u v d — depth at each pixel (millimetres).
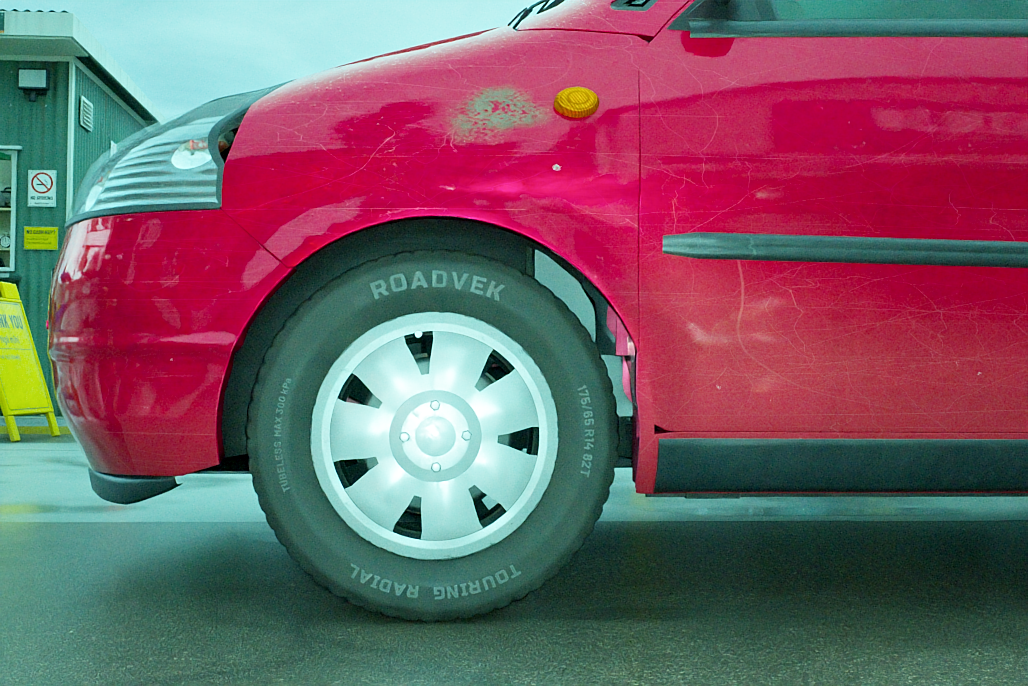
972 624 2001
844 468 2021
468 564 1980
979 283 2019
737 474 2013
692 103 1990
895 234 2009
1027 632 1941
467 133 1961
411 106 1967
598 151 1970
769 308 1994
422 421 1956
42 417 8433
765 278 1992
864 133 2005
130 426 1981
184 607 2091
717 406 1992
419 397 1961
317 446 1958
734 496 2081
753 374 1994
